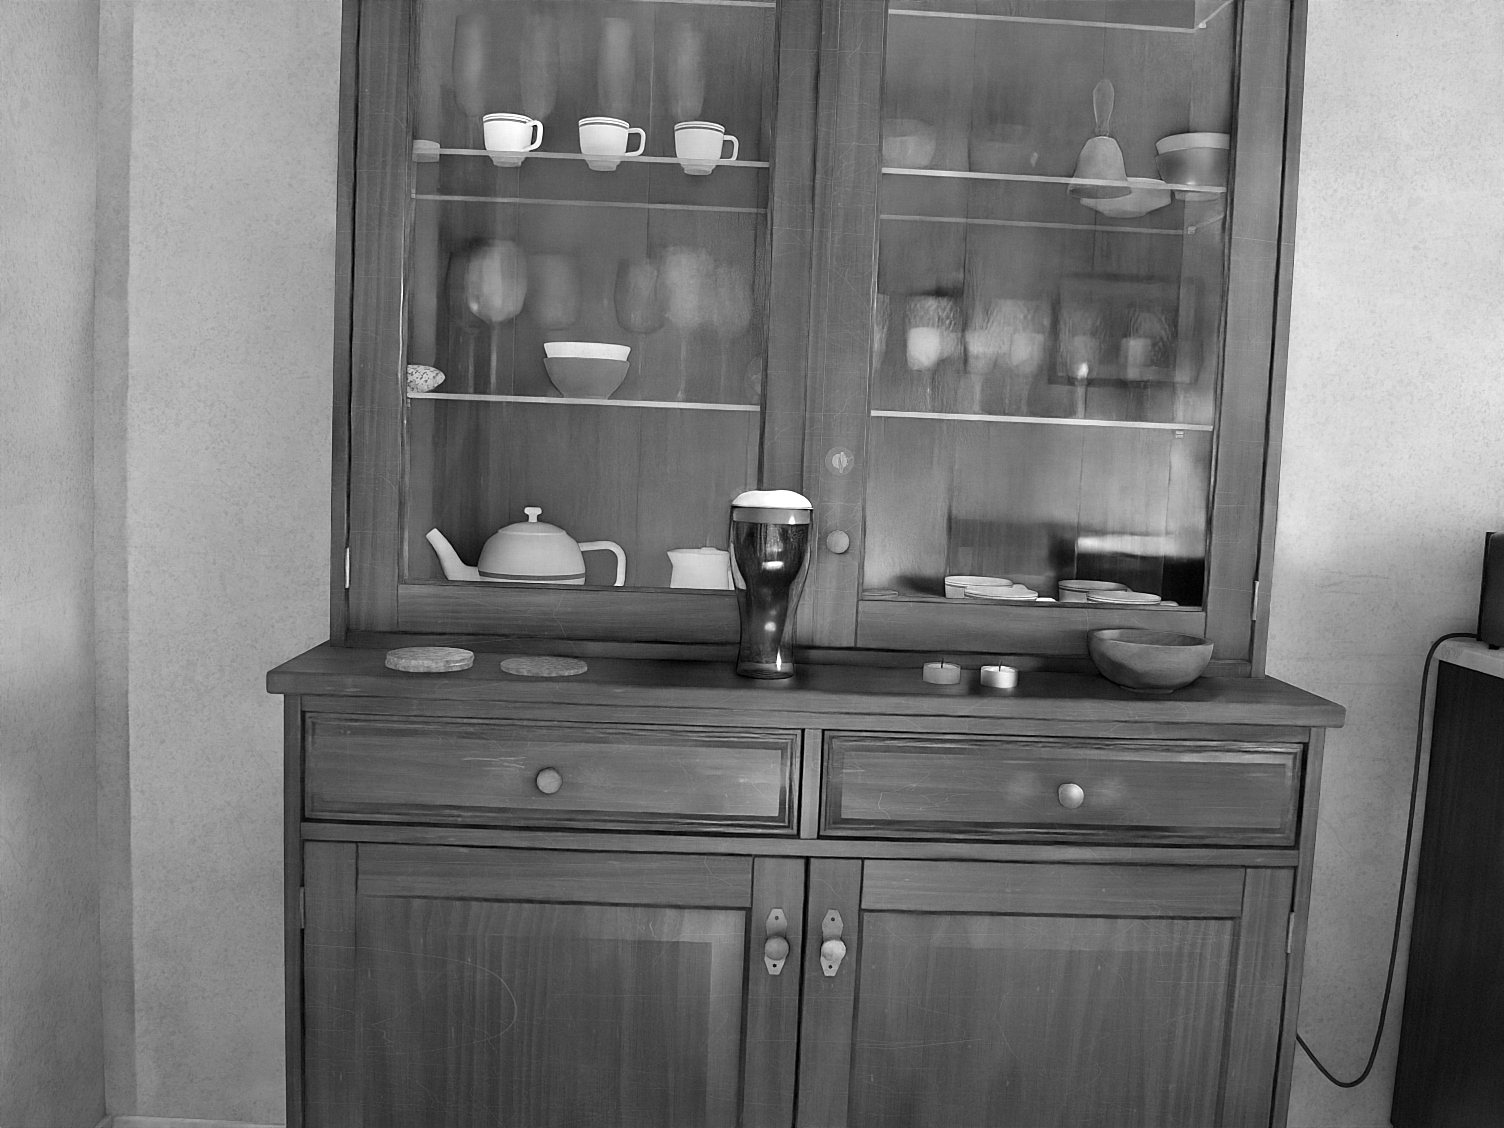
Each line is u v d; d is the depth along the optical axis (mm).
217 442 1740
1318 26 1732
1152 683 1332
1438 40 1739
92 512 1739
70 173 1631
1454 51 1741
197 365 1730
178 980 1806
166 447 1738
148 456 1739
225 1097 1824
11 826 1547
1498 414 1788
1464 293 1772
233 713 1774
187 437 1738
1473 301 1773
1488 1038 1633
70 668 1690
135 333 1723
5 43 1456
